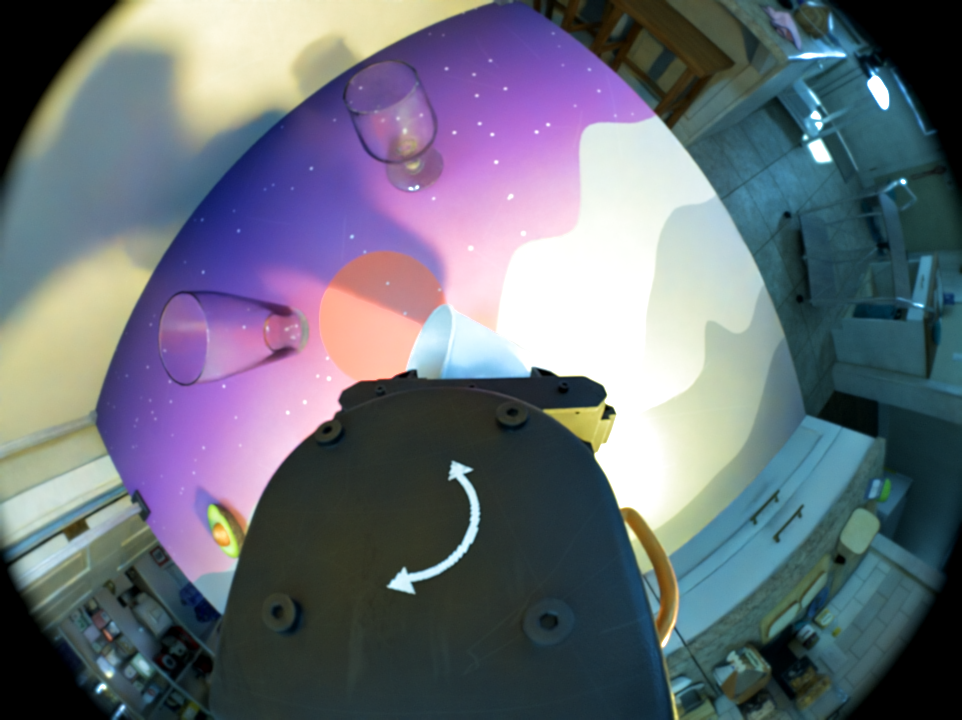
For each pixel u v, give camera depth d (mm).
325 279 345
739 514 695
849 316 1091
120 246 238
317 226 337
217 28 116
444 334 243
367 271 344
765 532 566
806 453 636
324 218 336
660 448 371
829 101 861
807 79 845
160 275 339
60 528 192
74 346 239
